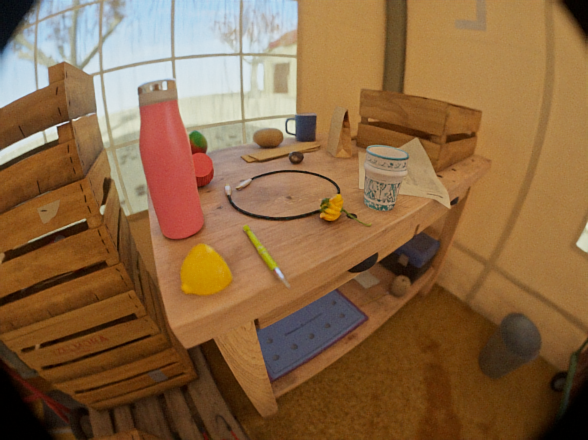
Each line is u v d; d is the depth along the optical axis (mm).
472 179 624
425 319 1080
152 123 233
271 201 419
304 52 864
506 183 824
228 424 552
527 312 782
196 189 314
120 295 409
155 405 555
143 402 550
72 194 285
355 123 1219
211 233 331
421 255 927
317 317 859
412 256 951
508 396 567
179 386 646
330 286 443
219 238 321
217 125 809
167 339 548
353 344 774
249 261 283
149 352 514
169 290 232
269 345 747
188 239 316
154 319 511
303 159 632
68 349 338
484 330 942
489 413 536
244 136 892
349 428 636
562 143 530
